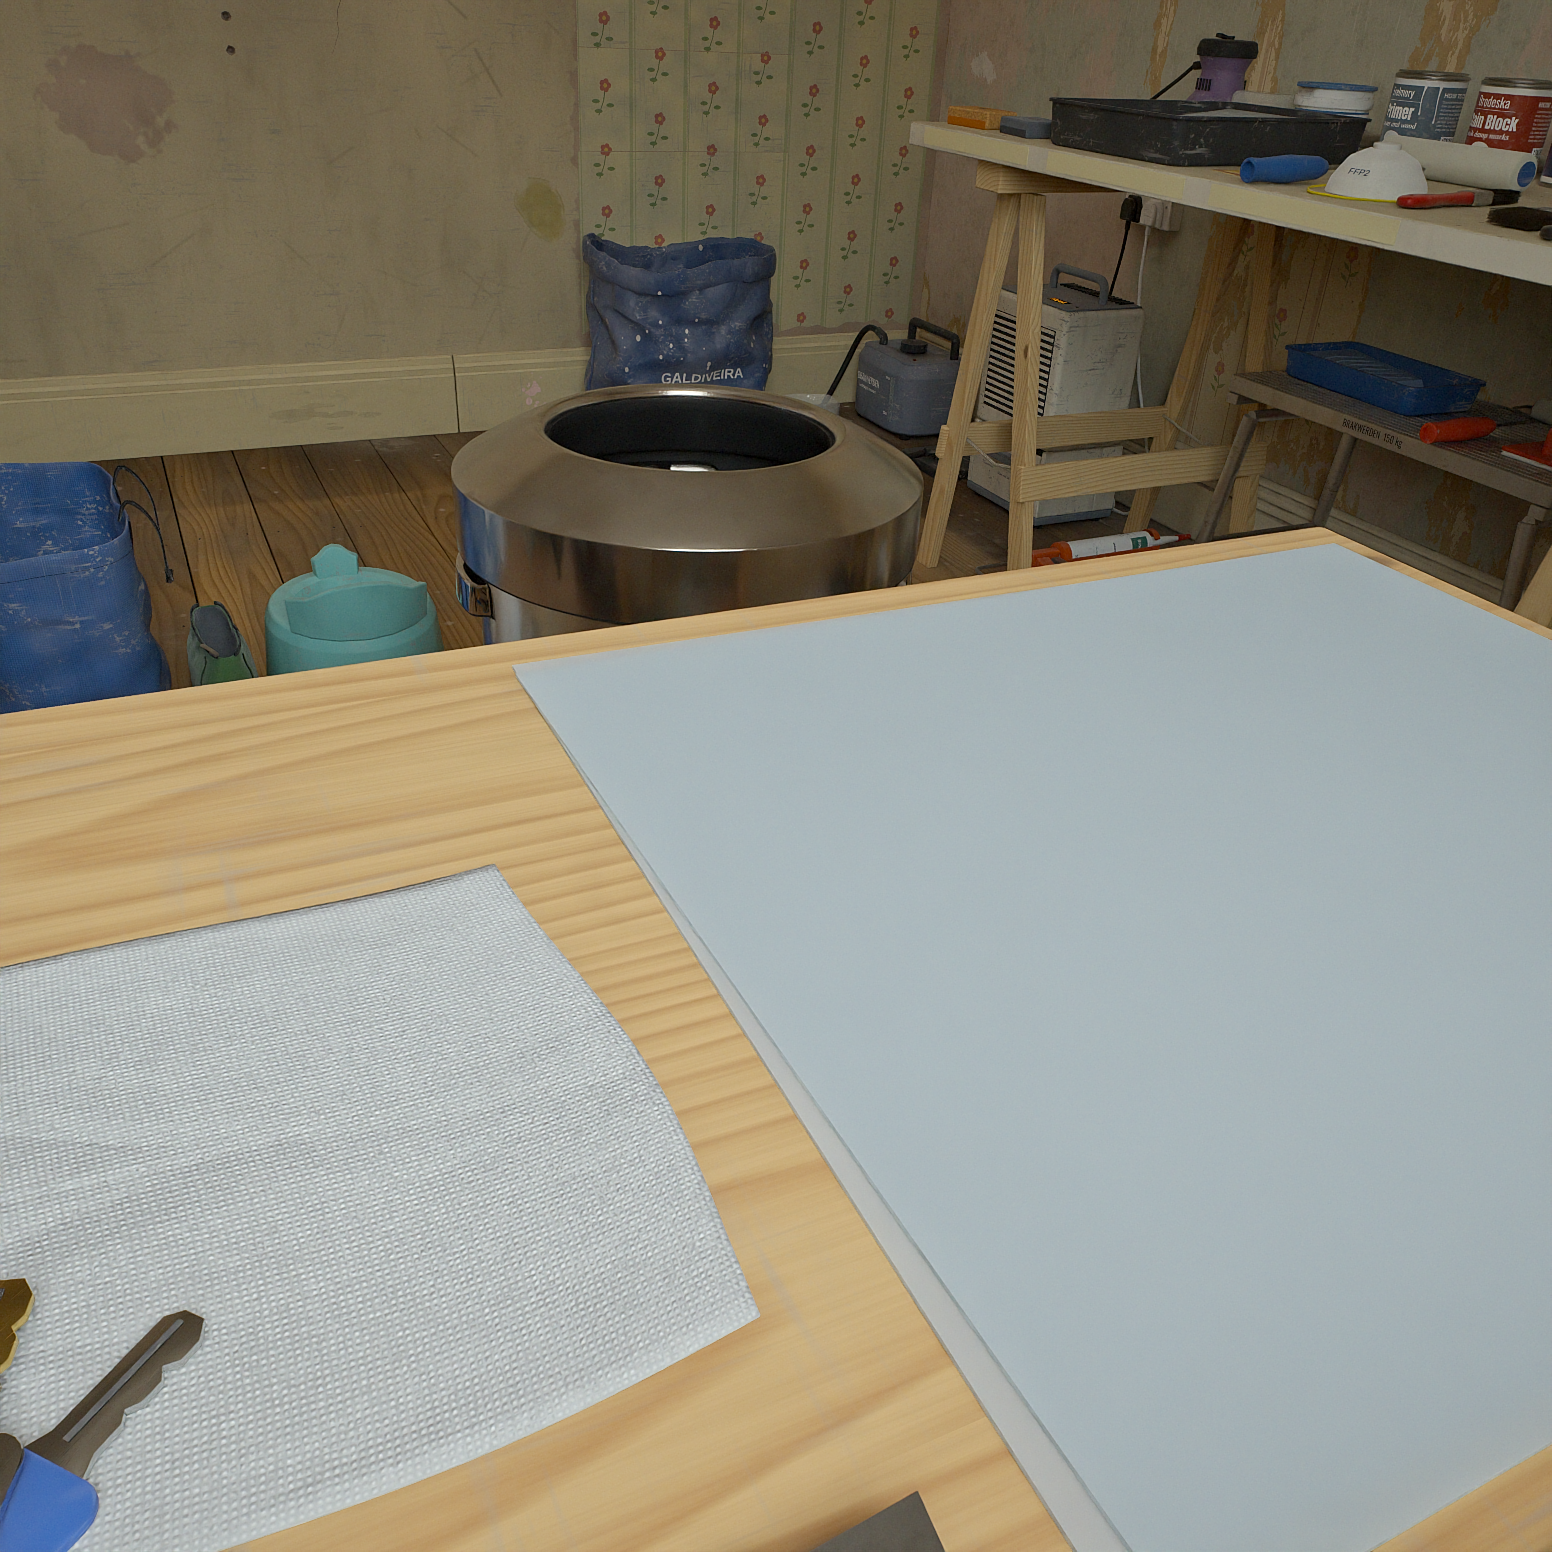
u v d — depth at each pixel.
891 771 0.390
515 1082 0.275
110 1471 0.200
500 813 0.365
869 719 0.418
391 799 0.368
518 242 3.150
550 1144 0.261
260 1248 0.236
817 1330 0.229
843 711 0.422
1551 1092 0.286
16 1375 0.213
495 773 0.383
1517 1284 0.241
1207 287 2.540
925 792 0.381
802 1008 0.297
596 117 3.090
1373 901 0.345
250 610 2.321
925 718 0.420
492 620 1.164
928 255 3.611
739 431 1.307
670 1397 0.216
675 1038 0.290
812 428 1.235
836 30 3.231
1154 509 2.949
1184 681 0.453
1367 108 2.130
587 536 1.023
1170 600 0.515
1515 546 1.808
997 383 2.885
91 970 0.299
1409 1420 0.217
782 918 0.326
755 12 3.130
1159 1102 0.277
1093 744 0.411
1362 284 2.383
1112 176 1.860
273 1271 0.232
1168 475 2.437
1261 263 2.412
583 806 0.370
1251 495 2.542
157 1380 0.211
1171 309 2.822
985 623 0.487
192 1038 0.282
